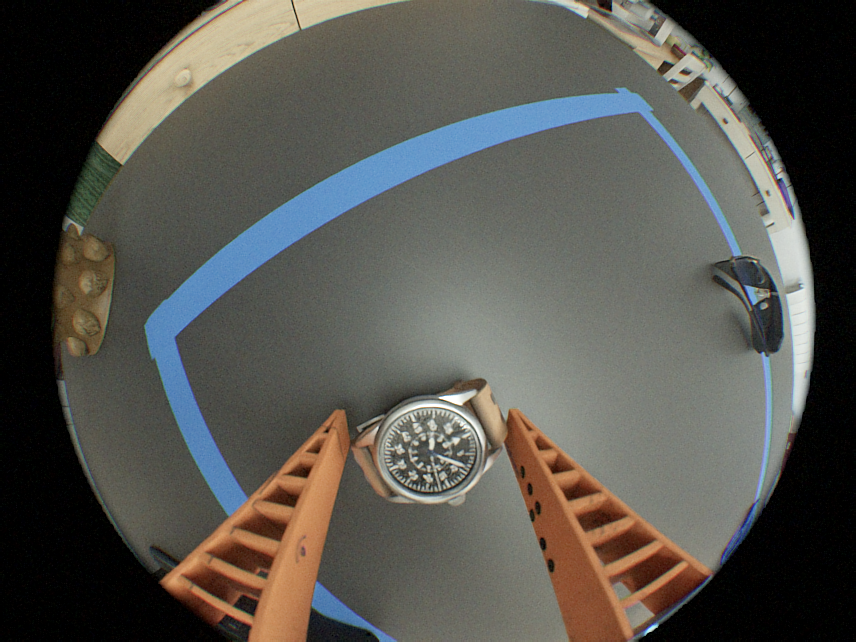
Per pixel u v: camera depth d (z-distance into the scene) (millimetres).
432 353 149
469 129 172
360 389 144
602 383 150
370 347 148
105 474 103
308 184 161
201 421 134
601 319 156
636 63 230
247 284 149
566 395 148
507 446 108
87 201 235
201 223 154
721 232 179
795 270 476
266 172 162
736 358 159
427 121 172
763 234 196
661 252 167
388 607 120
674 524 133
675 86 556
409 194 162
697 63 302
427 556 130
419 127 171
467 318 152
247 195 159
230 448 134
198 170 162
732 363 158
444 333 150
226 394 139
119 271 145
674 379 152
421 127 171
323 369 145
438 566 128
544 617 118
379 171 163
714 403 151
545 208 165
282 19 204
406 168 164
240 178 161
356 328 149
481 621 119
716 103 455
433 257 156
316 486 67
